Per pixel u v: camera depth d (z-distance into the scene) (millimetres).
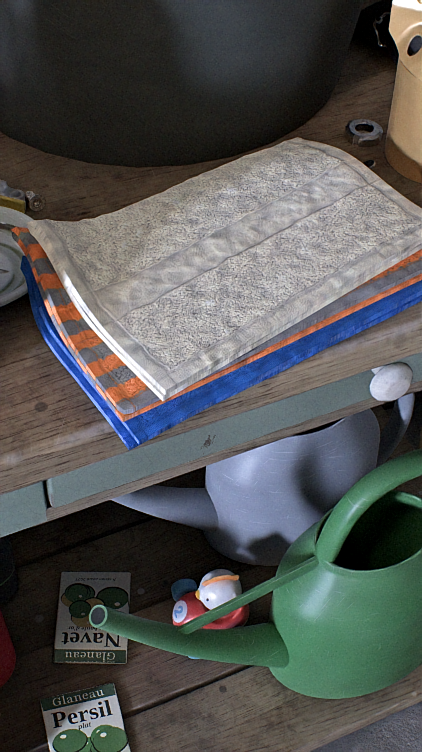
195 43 707
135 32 695
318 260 692
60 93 748
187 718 1232
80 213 755
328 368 681
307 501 1285
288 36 736
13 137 811
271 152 776
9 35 723
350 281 683
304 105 813
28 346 672
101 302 658
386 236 710
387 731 1417
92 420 634
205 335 647
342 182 743
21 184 777
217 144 788
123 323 651
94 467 745
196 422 661
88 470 744
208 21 696
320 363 675
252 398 669
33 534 1393
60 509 766
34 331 681
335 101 854
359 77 877
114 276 676
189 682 1261
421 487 1454
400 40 753
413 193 779
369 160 784
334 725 1229
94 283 665
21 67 742
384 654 1197
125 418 622
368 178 748
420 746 1404
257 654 1184
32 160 796
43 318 669
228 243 701
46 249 669
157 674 1267
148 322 652
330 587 1138
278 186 740
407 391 851
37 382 652
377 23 886
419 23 740
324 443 1257
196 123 765
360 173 750
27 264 670
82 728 1217
